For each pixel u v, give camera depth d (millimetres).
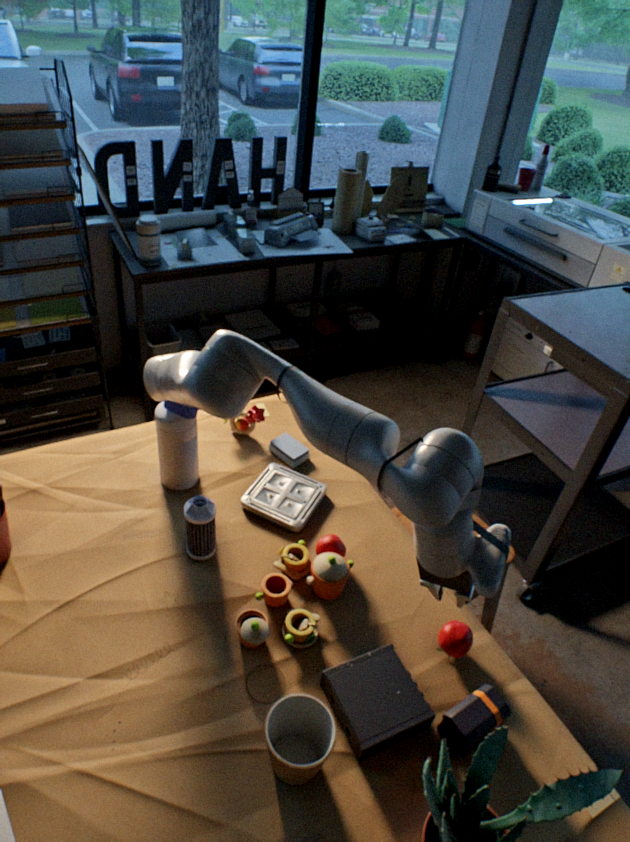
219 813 740
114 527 1155
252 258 2565
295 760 801
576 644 1949
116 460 1325
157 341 2853
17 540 1106
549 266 2641
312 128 3006
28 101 1888
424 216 3152
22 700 846
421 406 3142
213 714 853
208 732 830
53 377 2582
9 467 1278
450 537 592
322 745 786
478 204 2980
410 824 741
